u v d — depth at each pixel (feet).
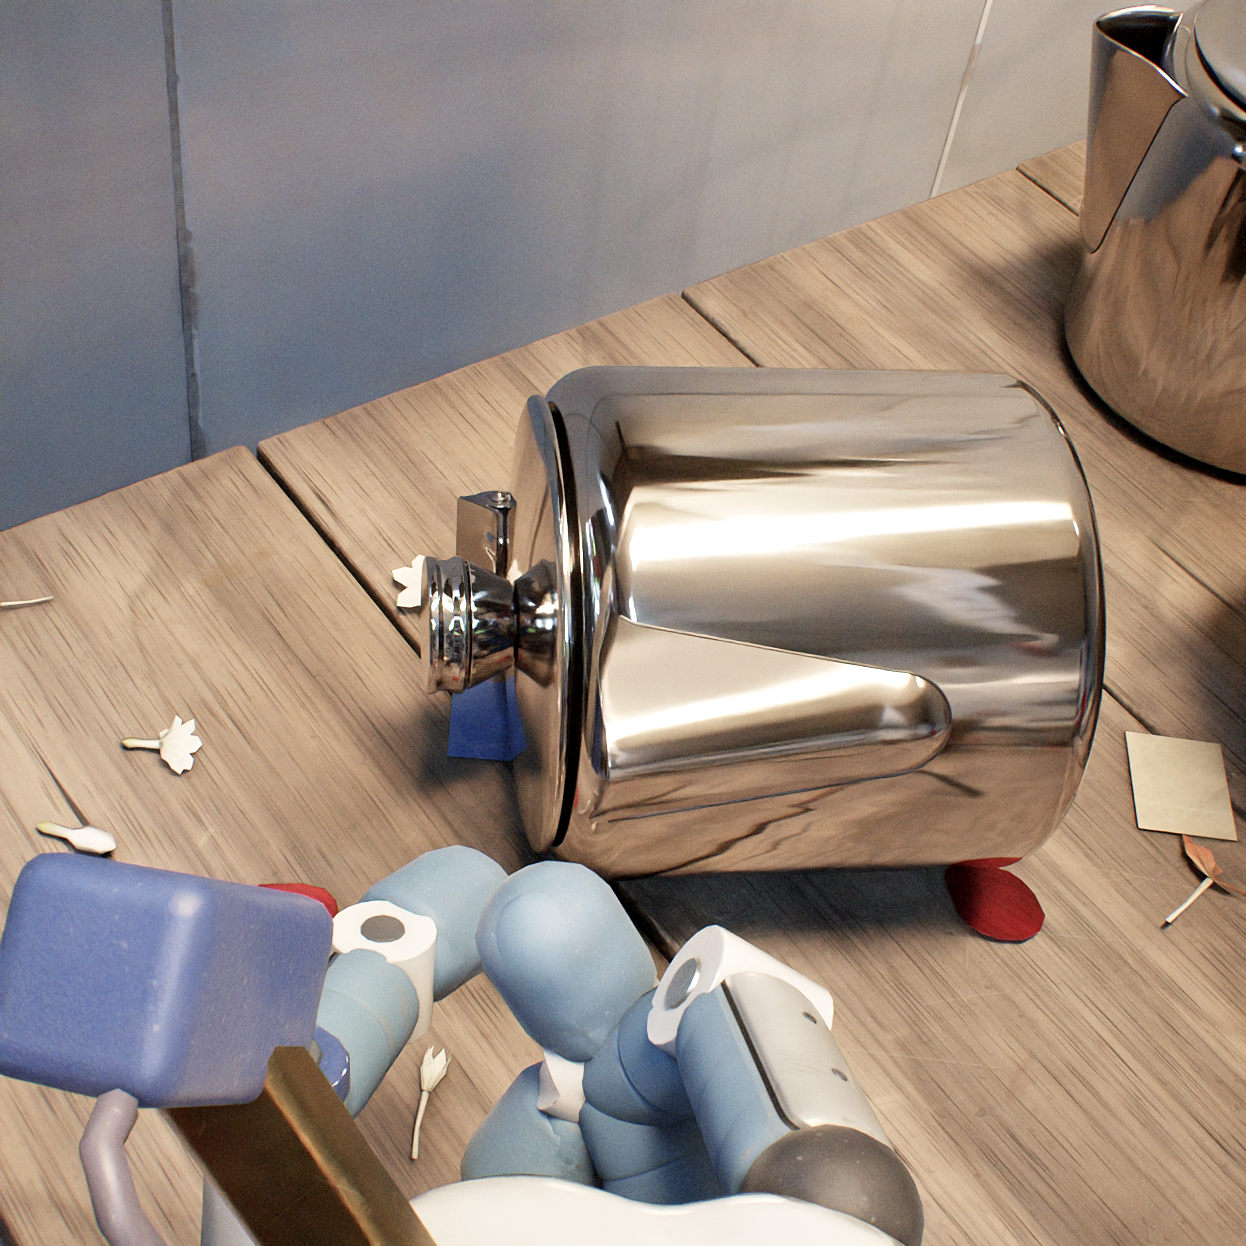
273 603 1.548
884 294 1.927
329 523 1.620
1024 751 1.215
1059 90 2.339
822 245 1.971
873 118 2.148
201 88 1.572
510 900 0.846
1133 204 1.716
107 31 1.483
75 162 1.547
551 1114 0.882
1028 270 1.984
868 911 1.414
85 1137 0.453
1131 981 1.399
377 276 1.843
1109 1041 1.362
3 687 1.459
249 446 1.896
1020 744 1.212
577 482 1.191
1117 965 1.407
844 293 1.920
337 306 1.838
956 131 2.265
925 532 1.192
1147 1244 1.260
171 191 1.625
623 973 0.850
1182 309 1.696
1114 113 1.691
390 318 1.894
